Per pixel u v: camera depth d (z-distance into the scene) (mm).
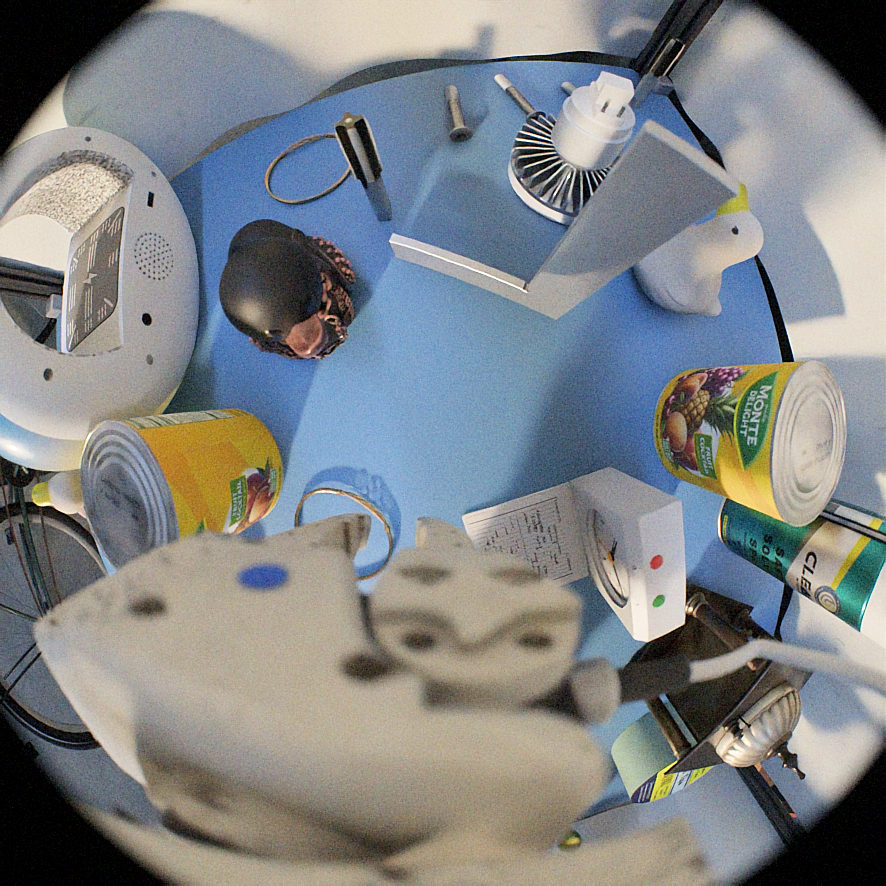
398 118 175
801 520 105
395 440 201
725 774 225
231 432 161
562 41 147
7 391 52
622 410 200
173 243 154
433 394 198
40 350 68
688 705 153
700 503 208
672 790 174
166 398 162
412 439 201
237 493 150
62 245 144
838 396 98
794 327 182
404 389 198
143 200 121
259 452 177
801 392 99
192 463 121
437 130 177
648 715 229
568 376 197
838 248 105
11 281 99
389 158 180
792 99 64
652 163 52
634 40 134
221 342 193
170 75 80
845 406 142
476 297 192
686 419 165
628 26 116
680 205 60
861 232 77
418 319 193
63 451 89
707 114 150
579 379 198
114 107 67
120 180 103
